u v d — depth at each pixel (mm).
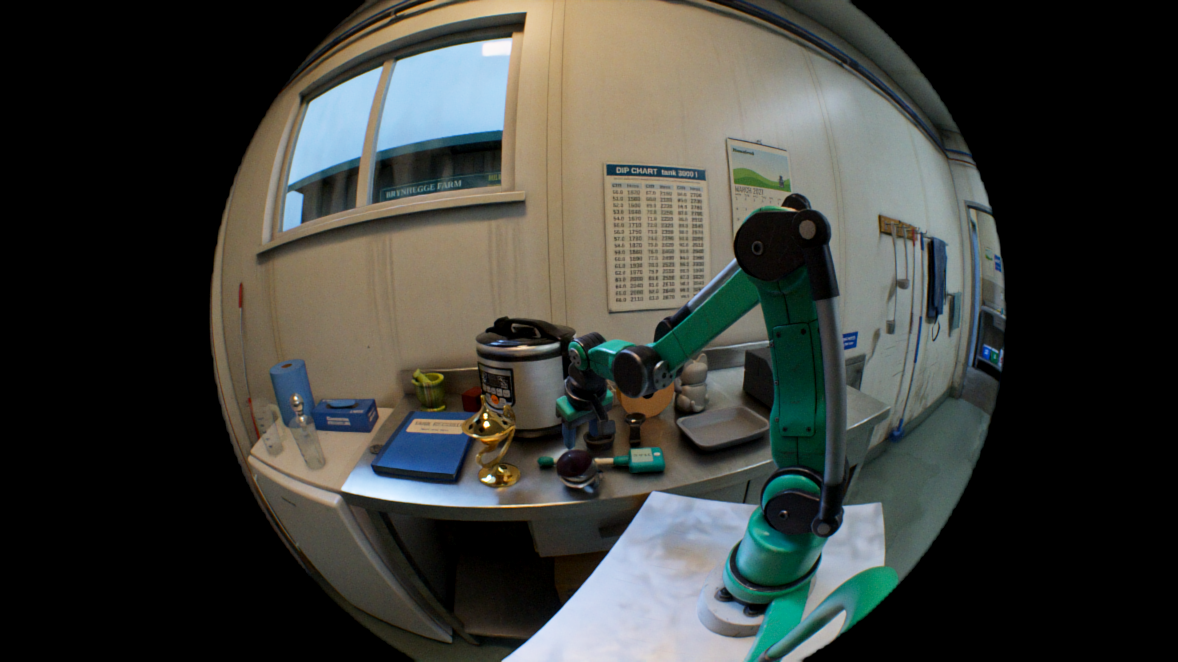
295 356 938
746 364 1007
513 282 1091
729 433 785
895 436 1593
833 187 1278
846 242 1336
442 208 981
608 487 619
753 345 1260
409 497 528
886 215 1388
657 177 1118
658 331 412
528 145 1024
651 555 406
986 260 1999
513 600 874
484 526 1213
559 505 569
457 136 4004
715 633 236
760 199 1202
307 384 822
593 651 227
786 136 1192
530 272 1096
